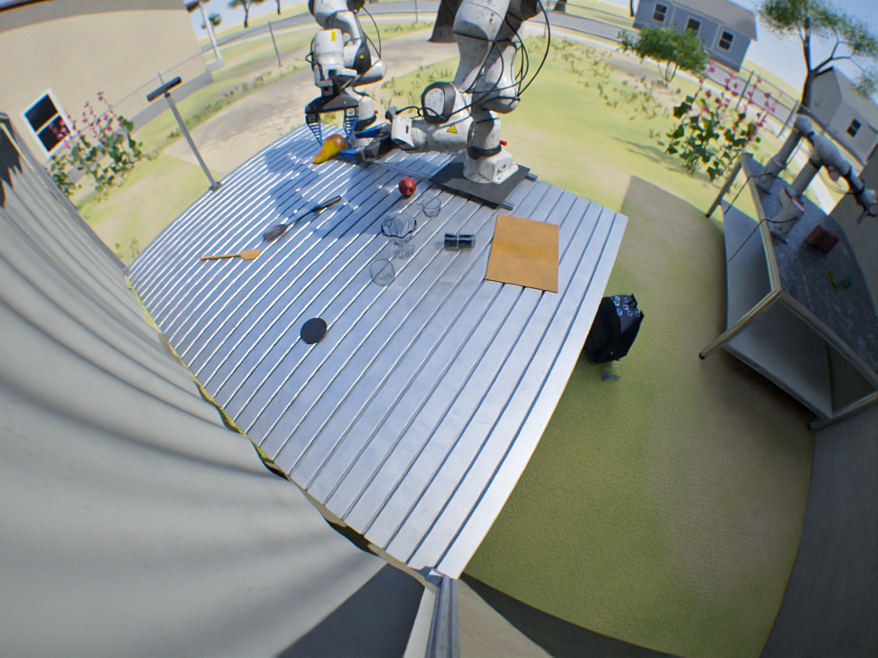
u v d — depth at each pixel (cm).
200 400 65.1
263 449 66.3
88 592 6.8
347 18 66.2
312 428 69.3
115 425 25.0
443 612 32.6
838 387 119.6
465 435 68.6
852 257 117.8
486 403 72.2
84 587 6.8
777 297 103.6
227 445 54.3
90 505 12.3
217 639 12.2
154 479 23.0
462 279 91.4
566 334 82.1
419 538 57.6
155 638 8.3
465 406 72.0
